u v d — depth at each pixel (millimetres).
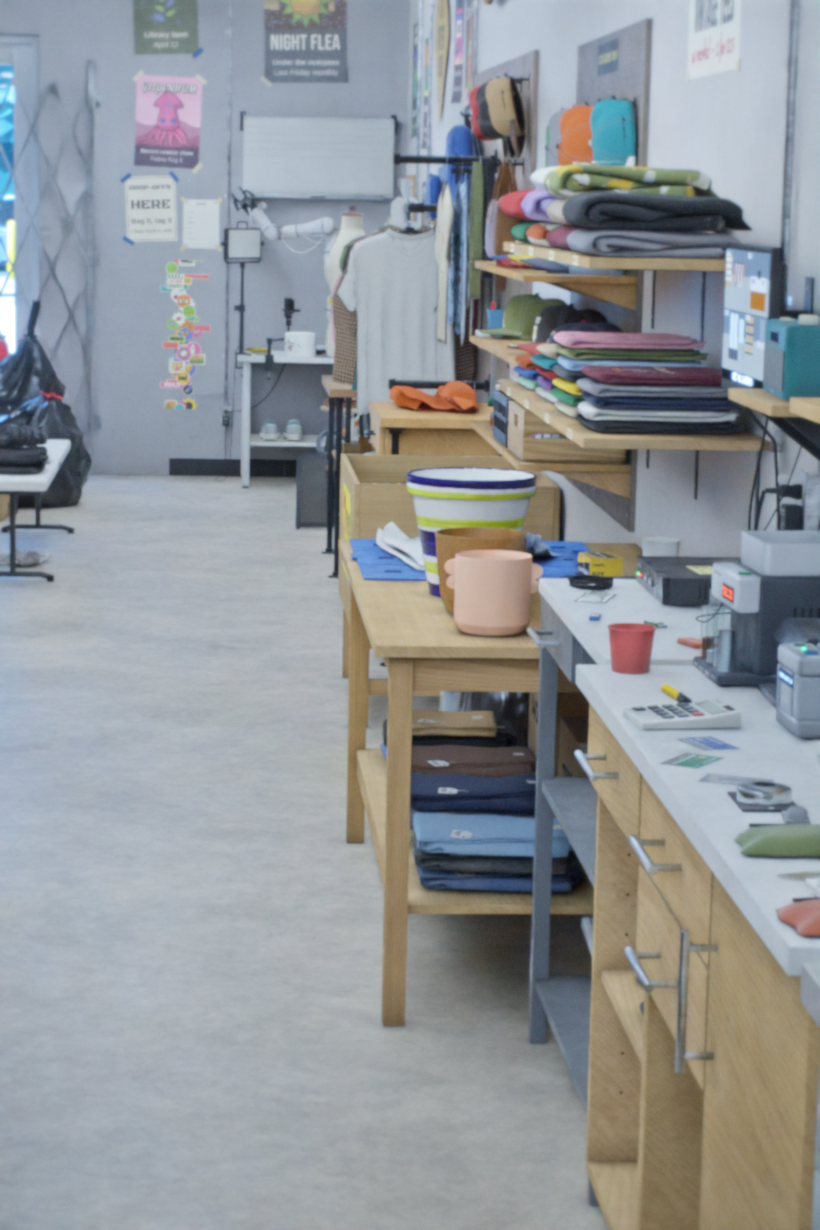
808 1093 2660
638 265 5140
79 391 15416
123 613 10447
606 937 4253
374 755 6729
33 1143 4641
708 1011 3177
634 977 4220
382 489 8181
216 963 5745
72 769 7628
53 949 5824
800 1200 2677
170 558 12032
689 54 6144
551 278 6761
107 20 15115
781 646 3721
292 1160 4586
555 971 5741
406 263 10615
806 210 4915
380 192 15277
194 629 10103
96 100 15173
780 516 5043
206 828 6958
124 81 15171
